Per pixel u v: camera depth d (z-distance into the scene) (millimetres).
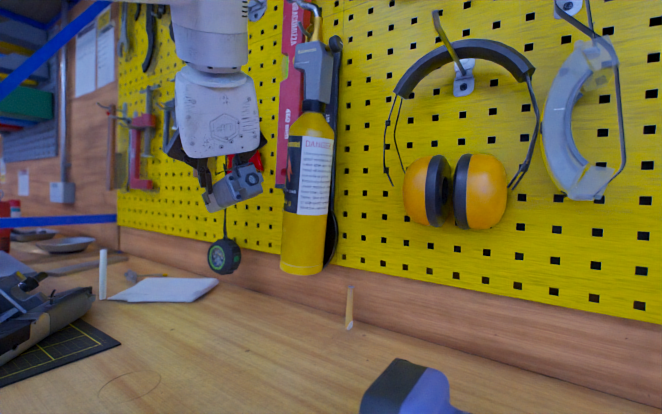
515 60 342
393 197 489
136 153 910
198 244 816
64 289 668
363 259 540
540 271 381
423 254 462
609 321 360
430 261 457
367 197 514
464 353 445
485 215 347
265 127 648
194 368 388
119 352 420
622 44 338
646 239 342
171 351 426
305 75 473
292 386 357
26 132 1687
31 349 414
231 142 408
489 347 430
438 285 469
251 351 433
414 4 468
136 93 965
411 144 491
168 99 860
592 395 358
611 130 344
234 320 535
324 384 363
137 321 519
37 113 1373
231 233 711
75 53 1305
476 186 344
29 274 586
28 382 350
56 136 1423
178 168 834
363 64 517
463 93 428
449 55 386
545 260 378
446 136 443
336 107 530
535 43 383
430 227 456
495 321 426
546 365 394
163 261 916
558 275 371
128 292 641
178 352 424
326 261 538
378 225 503
